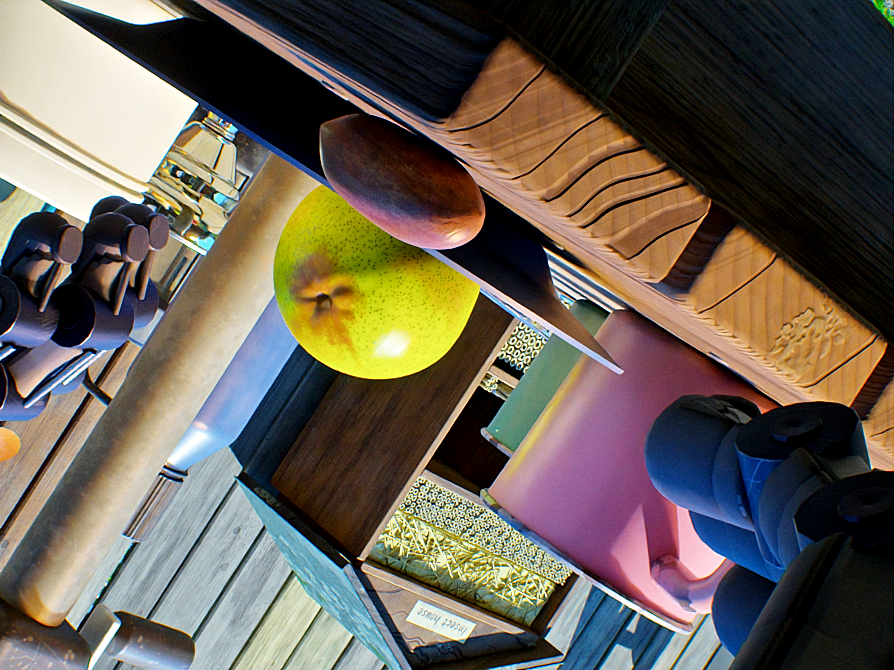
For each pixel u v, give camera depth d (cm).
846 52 53.3
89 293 44.7
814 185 55.0
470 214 39.7
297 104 49.6
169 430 95.8
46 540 95.6
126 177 70.2
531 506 64.3
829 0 52.0
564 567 361.8
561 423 65.1
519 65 36.9
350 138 40.6
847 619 16.6
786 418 20.0
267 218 94.9
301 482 337.0
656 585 63.3
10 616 94.5
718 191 52.5
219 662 362.6
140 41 49.8
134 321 47.3
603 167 39.5
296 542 335.7
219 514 346.7
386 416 331.1
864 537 17.4
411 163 39.8
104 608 101.1
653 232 41.3
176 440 96.6
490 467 349.6
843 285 57.9
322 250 71.1
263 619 365.5
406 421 328.2
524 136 37.8
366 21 38.4
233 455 342.5
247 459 345.0
